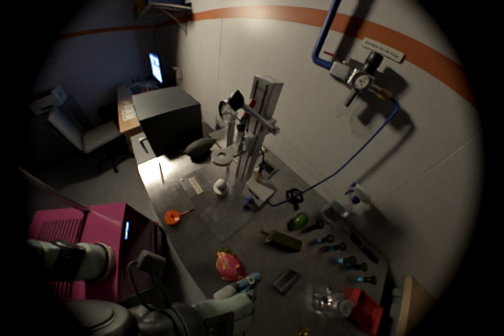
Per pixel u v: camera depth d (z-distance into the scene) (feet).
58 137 3.082
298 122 1.747
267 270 1.174
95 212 1.604
